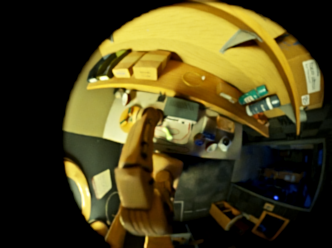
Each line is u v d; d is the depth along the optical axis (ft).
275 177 6.204
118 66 0.280
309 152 5.085
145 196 0.202
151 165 0.337
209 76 1.008
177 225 3.507
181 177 4.489
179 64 0.803
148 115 0.466
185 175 4.604
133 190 0.188
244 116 1.268
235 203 4.852
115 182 1.445
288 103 0.937
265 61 0.465
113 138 1.165
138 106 1.494
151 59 0.460
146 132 0.360
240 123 2.944
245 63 0.666
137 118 0.445
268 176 8.830
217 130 2.424
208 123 2.135
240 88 1.246
